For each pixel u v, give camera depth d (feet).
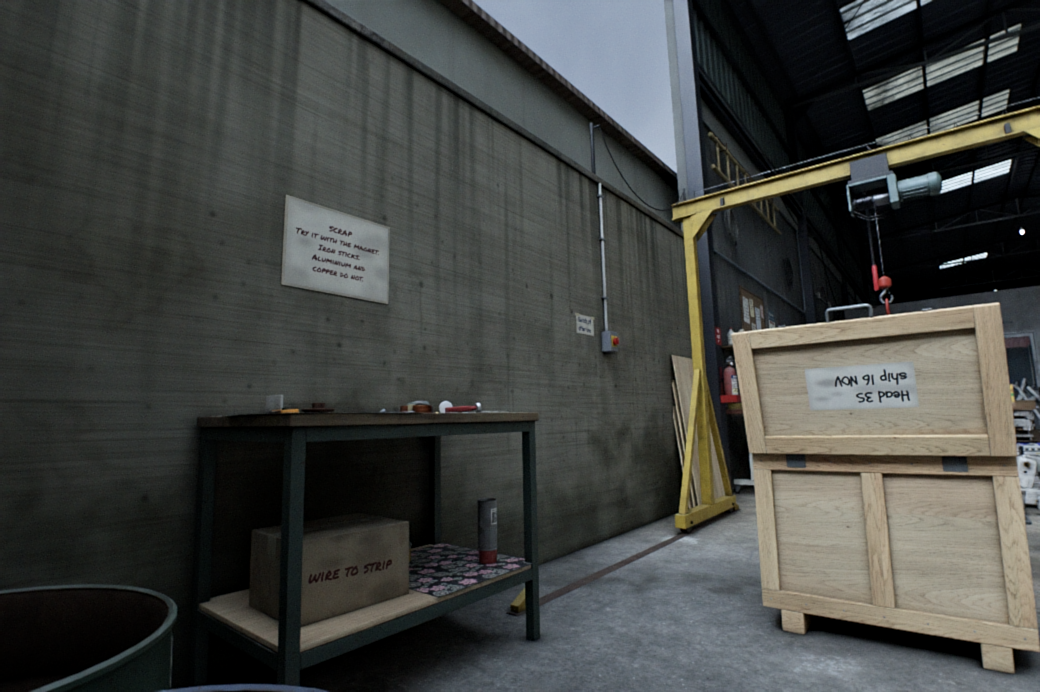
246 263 5.557
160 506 4.706
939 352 4.980
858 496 5.573
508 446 8.504
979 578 4.879
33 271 4.182
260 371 5.552
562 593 7.303
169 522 4.747
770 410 6.003
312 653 3.827
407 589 4.911
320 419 4.059
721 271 18.025
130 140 4.820
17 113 4.190
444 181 8.016
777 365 5.890
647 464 12.208
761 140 24.792
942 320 4.886
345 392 6.317
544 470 9.169
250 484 5.345
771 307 22.974
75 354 4.345
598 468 10.539
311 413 4.010
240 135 5.643
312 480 5.870
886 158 10.325
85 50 4.601
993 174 43.779
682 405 13.535
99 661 3.054
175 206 5.070
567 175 10.826
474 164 8.599
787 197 26.692
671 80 17.294
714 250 17.271
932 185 9.771
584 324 10.693
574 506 9.754
